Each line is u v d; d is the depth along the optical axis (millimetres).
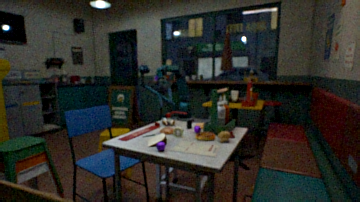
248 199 1769
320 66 2246
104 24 4848
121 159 1553
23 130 3353
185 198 1800
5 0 3421
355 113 966
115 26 4704
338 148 1185
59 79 4364
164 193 1879
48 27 4076
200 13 3778
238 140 1069
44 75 4077
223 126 1123
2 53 3432
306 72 3120
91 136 3625
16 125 3257
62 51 4377
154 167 2408
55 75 4055
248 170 2299
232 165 2432
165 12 4067
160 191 1694
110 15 4723
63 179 2140
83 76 4897
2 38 3342
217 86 3810
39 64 3976
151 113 4602
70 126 1481
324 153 1698
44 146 1516
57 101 3863
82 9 4732
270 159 1484
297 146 1735
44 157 1526
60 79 4229
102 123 1702
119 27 4654
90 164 1469
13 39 3479
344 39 1434
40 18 3929
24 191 477
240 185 1994
